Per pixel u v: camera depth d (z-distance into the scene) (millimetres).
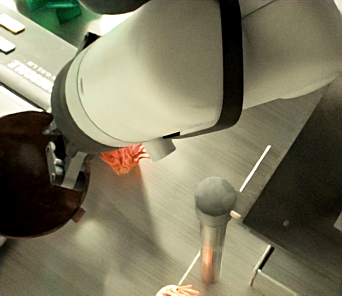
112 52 395
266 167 860
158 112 382
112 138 464
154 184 859
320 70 425
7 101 751
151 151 484
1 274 810
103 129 454
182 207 851
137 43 371
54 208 657
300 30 414
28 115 629
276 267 820
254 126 892
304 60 415
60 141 592
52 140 621
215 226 534
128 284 816
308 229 528
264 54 406
